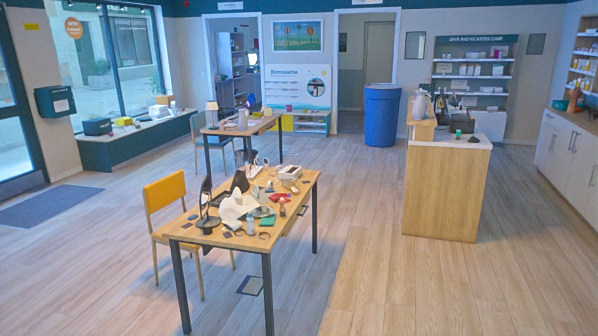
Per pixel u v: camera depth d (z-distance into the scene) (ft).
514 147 19.716
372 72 28.874
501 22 18.651
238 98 31.776
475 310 8.206
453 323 7.851
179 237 6.704
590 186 11.263
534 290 8.804
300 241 11.093
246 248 6.357
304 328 7.793
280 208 7.272
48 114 15.148
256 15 21.948
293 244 10.940
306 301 8.583
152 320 8.095
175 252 6.987
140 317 8.189
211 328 7.841
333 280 9.302
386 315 8.109
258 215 7.292
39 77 15.136
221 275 9.582
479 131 11.164
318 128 22.921
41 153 15.579
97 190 15.094
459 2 18.876
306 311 8.272
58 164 16.281
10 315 8.321
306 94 22.583
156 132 19.875
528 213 12.534
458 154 10.090
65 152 16.573
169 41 23.114
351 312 8.216
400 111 21.463
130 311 8.373
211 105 13.936
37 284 9.363
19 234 11.803
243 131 13.996
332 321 7.968
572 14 16.909
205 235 6.686
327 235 11.397
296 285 9.142
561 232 11.313
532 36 18.468
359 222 12.149
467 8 18.864
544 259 9.991
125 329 7.863
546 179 15.229
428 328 7.730
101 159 16.983
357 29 27.983
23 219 12.759
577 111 13.771
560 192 13.814
